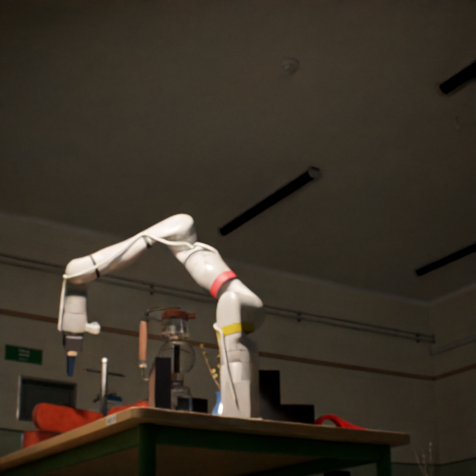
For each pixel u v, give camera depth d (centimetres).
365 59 475.5
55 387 631.0
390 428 797.9
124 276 696.9
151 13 433.8
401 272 796.1
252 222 684.2
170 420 181.4
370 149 574.2
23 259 646.9
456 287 839.0
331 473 735.0
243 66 481.2
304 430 199.6
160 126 542.0
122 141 558.9
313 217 676.9
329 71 486.7
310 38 456.7
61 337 648.1
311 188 628.7
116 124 538.3
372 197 644.2
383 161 590.4
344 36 455.1
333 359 787.8
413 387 831.8
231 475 270.9
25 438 239.1
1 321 625.4
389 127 546.8
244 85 499.6
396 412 808.7
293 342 769.0
